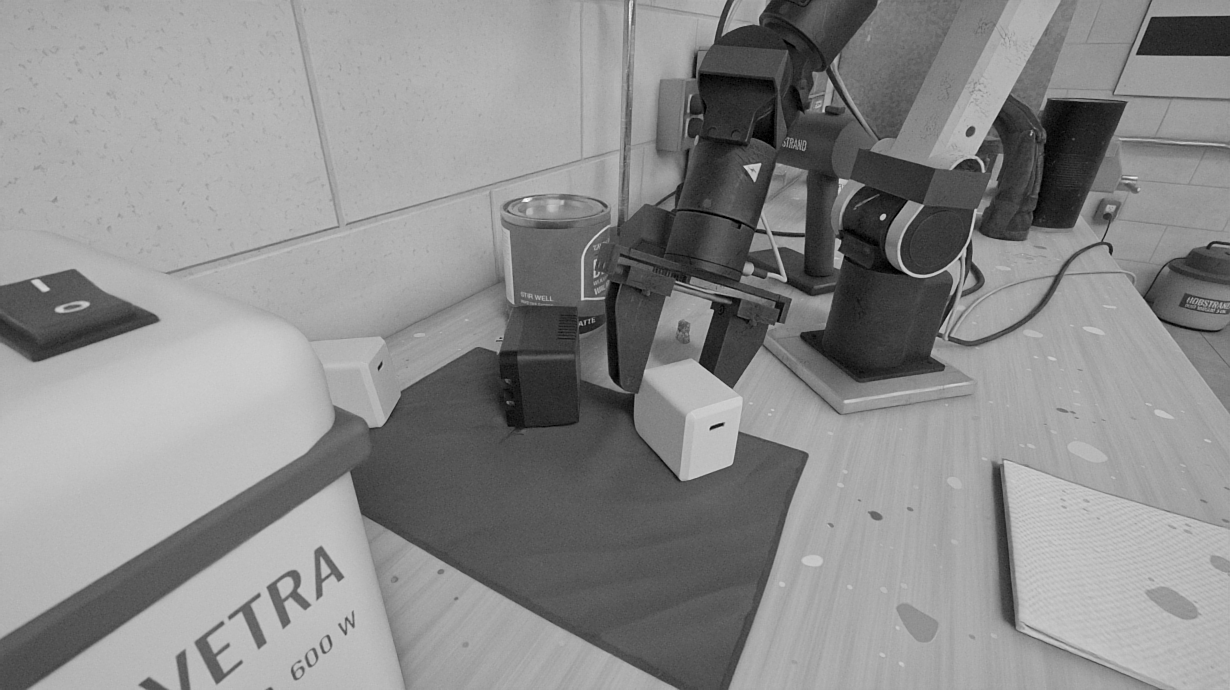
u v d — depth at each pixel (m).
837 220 0.481
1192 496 0.369
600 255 0.378
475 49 0.574
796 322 0.601
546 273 0.519
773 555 0.320
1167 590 0.297
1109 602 0.289
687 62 1.029
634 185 0.966
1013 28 0.371
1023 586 0.294
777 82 0.337
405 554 0.319
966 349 0.550
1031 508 0.346
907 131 0.432
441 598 0.294
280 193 0.436
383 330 0.561
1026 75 2.032
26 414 0.103
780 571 0.312
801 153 0.647
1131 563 0.313
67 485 0.103
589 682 0.256
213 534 0.127
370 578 0.183
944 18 2.084
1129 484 0.378
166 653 0.126
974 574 0.311
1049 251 0.830
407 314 0.583
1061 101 0.859
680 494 0.364
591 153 0.818
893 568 0.314
